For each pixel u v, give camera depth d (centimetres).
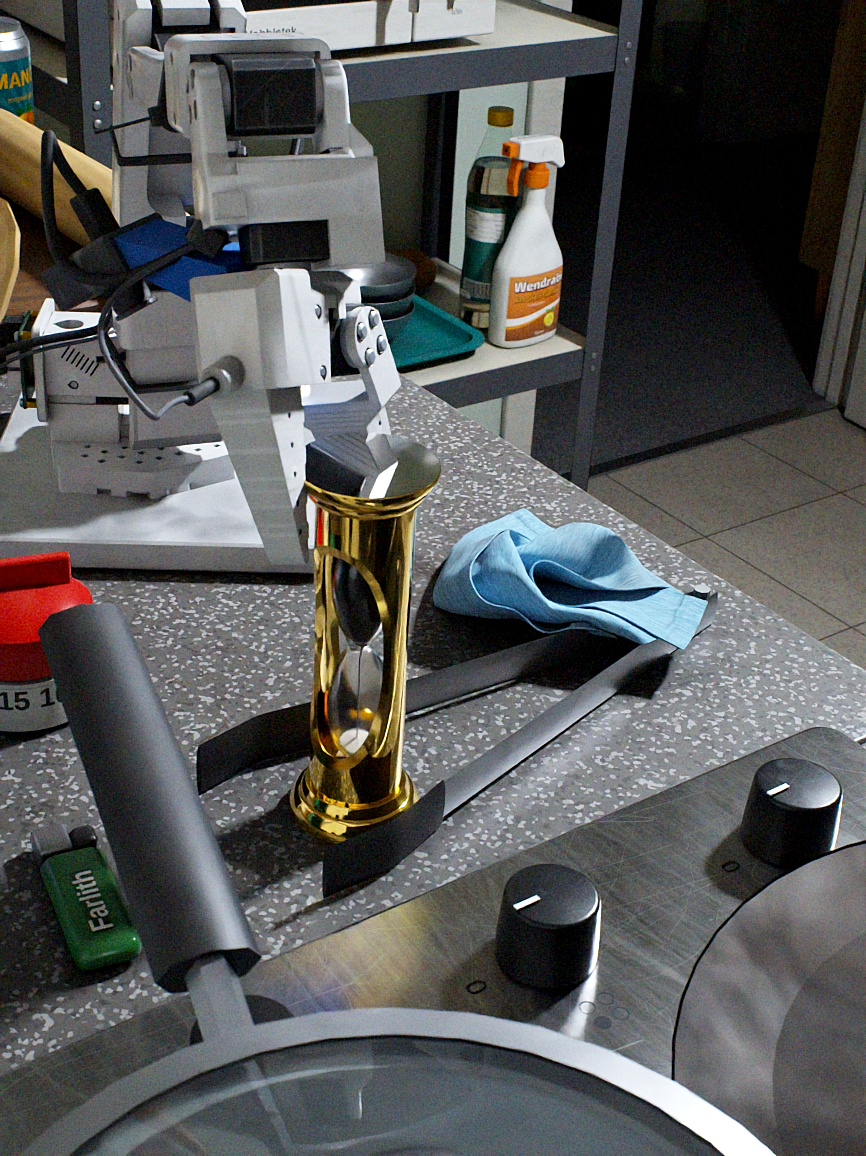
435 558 82.5
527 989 56.1
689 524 280.4
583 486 226.4
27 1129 49.9
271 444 54.5
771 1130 45.4
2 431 92.4
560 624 76.5
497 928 56.9
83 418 83.9
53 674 45.7
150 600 77.7
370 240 55.9
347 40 174.5
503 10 203.6
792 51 488.0
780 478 297.5
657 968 57.3
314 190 55.1
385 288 203.0
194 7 67.4
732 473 298.2
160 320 77.7
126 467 82.3
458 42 187.0
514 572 74.8
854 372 315.5
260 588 79.1
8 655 66.0
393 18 176.6
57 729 68.5
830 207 352.8
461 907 59.5
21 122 113.4
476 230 212.2
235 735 65.3
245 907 59.8
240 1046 34.6
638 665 73.4
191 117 55.9
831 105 345.5
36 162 107.7
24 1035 53.9
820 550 274.8
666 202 436.8
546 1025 54.7
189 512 81.7
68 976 56.3
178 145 74.2
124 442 84.7
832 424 319.1
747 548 274.1
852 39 336.6
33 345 80.3
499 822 64.7
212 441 83.0
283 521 56.0
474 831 64.2
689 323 361.5
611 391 327.2
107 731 43.2
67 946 56.9
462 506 87.5
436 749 68.7
